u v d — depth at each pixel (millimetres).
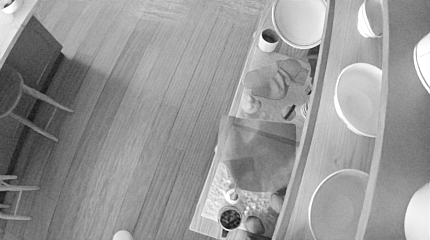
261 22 1126
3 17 1135
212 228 886
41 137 1872
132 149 1851
